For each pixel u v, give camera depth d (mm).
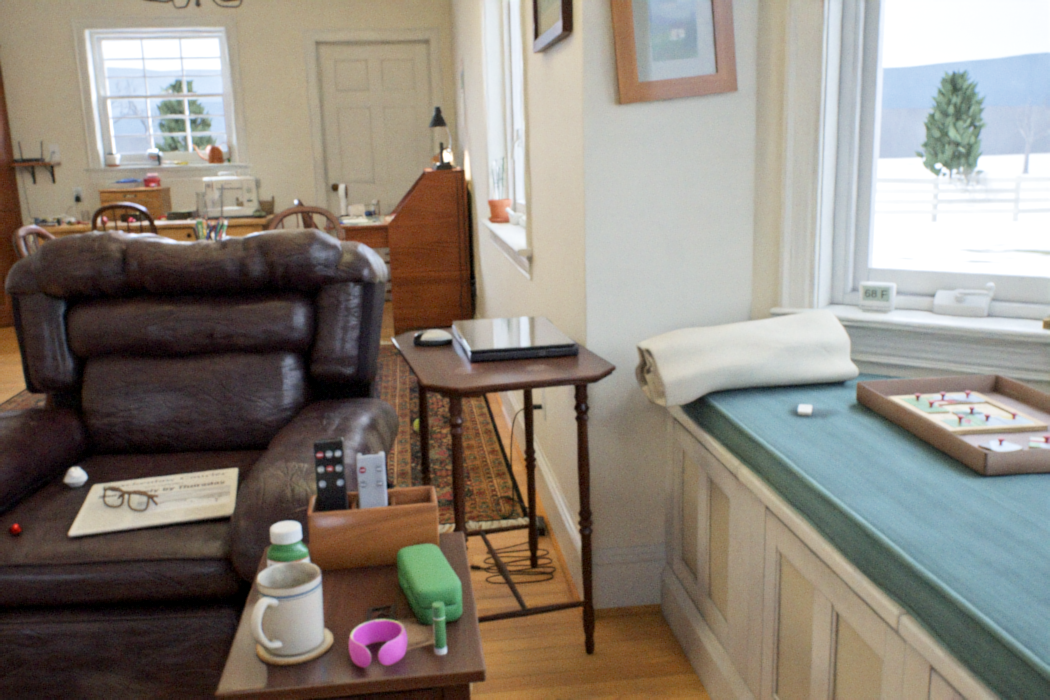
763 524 1736
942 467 1518
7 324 7034
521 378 2025
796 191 2210
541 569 2729
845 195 2230
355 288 2310
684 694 2087
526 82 3106
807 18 2121
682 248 2293
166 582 1692
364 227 5852
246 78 7177
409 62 7390
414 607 1303
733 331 2005
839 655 1464
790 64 2158
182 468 2154
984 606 1072
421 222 5886
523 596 2567
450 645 1231
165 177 7240
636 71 2166
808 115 2161
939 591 1120
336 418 2045
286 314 2268
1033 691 951
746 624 1858
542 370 2091
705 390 1957
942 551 1211
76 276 2235
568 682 2147
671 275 2304
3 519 1863
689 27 2170
